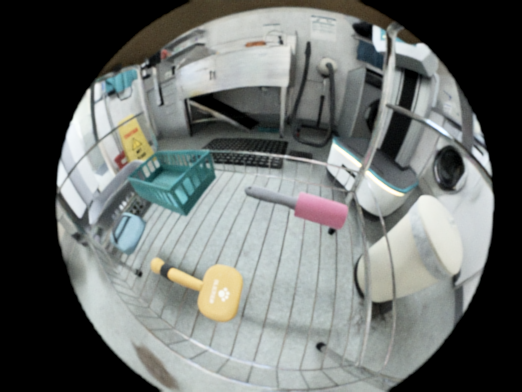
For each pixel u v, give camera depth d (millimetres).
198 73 746
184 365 136
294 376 167
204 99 1170
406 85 245
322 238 539
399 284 208
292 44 783
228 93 1417
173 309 295
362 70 580
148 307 121
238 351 236
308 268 454
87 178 232
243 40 766
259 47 565
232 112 1303
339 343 246
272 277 431
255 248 505
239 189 723
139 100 801
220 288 162
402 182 419
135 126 685
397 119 410
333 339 262
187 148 1133
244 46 844
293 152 1028
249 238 533
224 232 544
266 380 155
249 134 1304
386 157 567
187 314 298
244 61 680
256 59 662
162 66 775
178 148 1161
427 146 665
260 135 1280
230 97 1464
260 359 221
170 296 327
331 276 429
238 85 865
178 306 309
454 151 305
